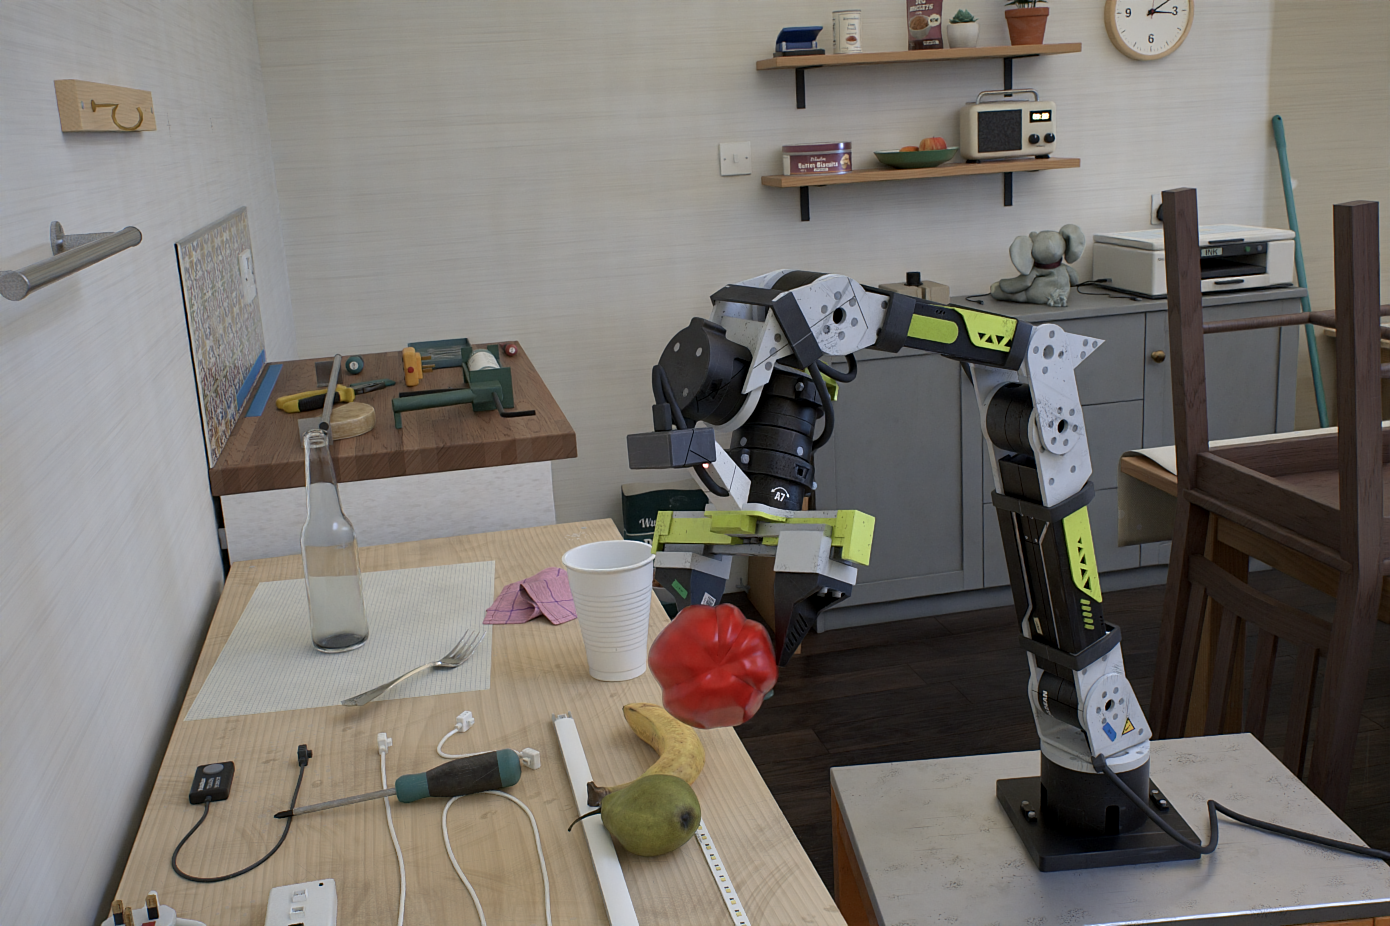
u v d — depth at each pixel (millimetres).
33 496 1019
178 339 1738
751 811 1111
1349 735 1724
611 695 1348
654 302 3748
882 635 3589
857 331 956
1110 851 1176
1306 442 2056
